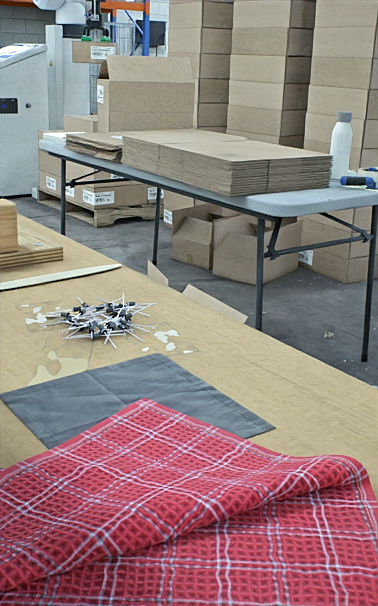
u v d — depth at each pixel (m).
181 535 0.383
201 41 4.202
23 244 0.907
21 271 0.854
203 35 4.190
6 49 5.746
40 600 0.338
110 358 0.618
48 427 0.499
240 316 2.520
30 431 0.495
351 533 0.393
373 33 3.362
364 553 0.378
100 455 0.459
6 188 5.629
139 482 0.420
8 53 5.523
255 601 0.341
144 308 0.744
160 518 0.379
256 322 2.400
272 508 0.413
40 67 5.504
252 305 3.421
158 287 0.813
